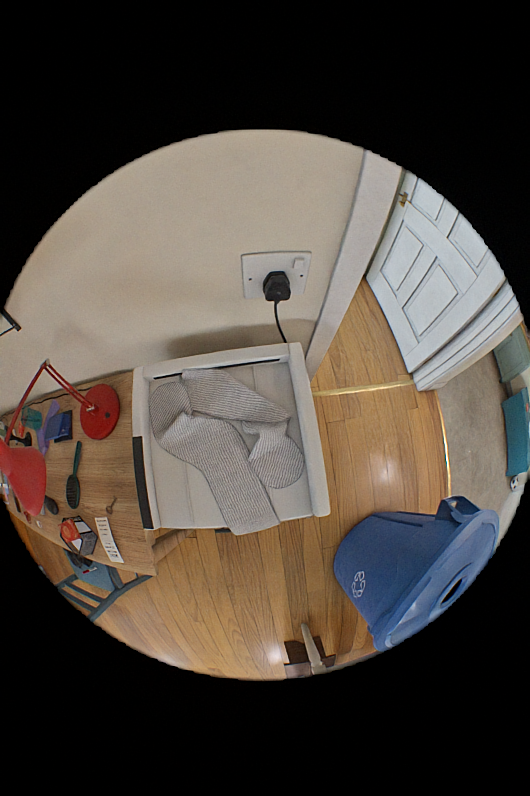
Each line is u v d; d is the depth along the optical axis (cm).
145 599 101.8
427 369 124.9
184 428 47.1
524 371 100.0
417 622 29.4
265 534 119.7
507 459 122.6
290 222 27.7
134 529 51.9
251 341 62.8
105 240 21.9
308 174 17.8
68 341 42.1
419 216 69.4
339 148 10.8
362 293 162.2
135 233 23.5
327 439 133.6
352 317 155.4
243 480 46.8
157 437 48.6
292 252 33.7
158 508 45.2
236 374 53.0
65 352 45.6
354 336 151.2
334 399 139.7
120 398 61.5
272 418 48.4
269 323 55.7
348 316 155.6
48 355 43.1
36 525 46.3
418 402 139.3
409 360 139.6
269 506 45.3
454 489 121.7
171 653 79.4
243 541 118.5
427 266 89.5
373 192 18.2
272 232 29.6
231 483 46.4
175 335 53.9
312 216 26.4
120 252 26.0
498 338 62.7
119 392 62.0
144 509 41.7
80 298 31.5
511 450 113.1
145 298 39.0
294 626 98.8
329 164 15.1
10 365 35.1
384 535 84.1
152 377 50.7
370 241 29.4
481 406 138.4
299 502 45.9
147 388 51.4
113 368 61.7
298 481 47.1
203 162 14.1
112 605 94.0
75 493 51.8
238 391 50.3
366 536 96.8
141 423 46.7
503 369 131.3
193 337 56.3
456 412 137.2
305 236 30.7
